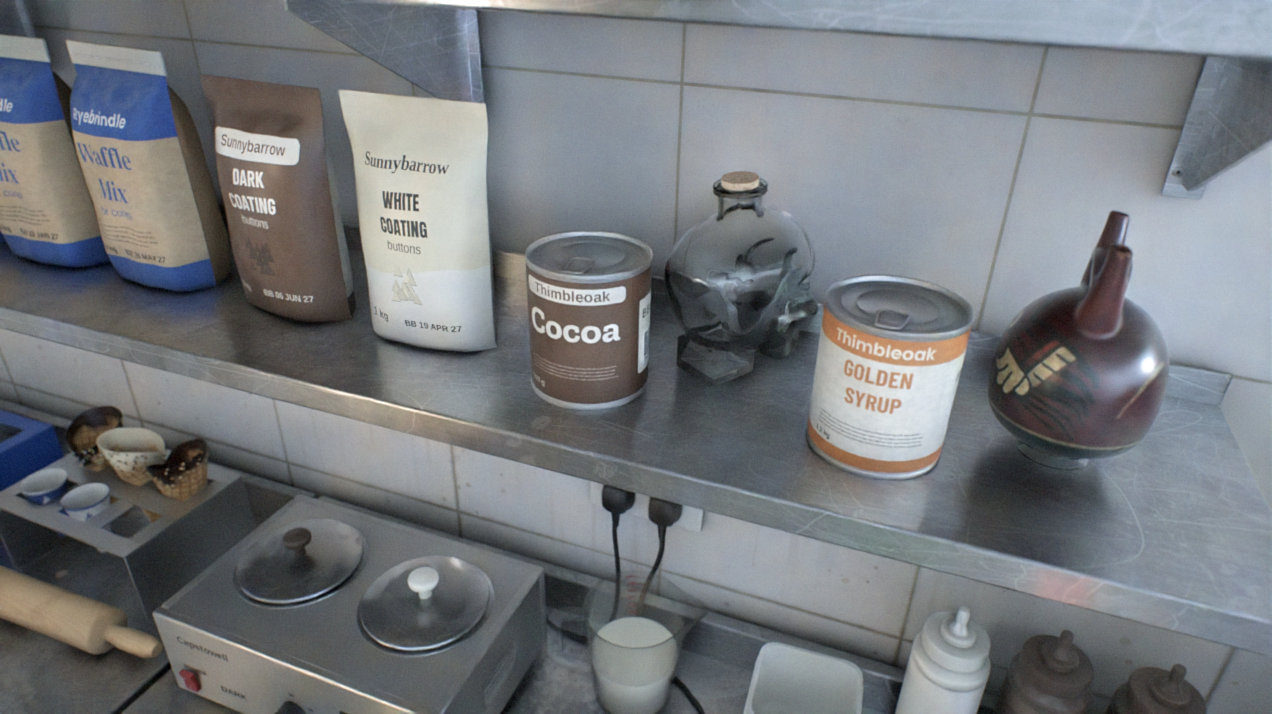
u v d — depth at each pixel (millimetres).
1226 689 815
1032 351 553
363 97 677
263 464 1239
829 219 753
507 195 869
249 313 798
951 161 692
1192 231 650
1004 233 702
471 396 668
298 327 773
